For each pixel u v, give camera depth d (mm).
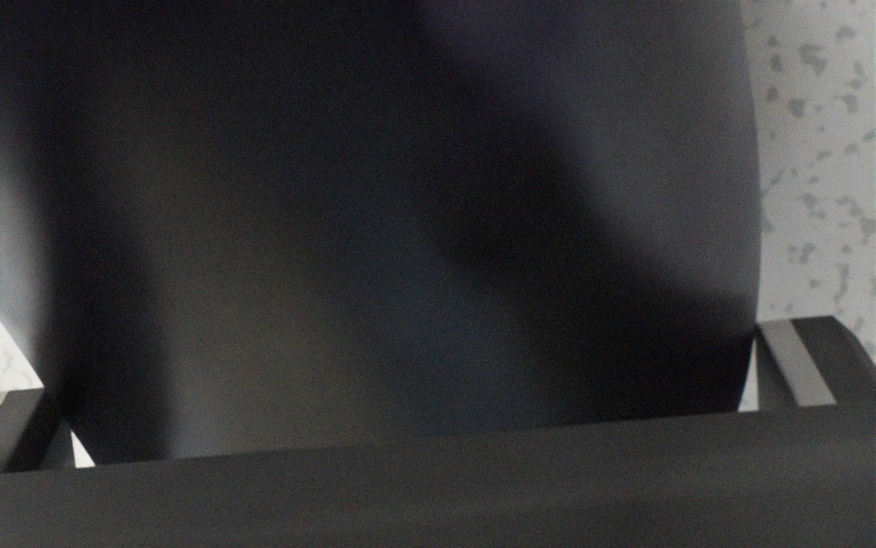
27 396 241
